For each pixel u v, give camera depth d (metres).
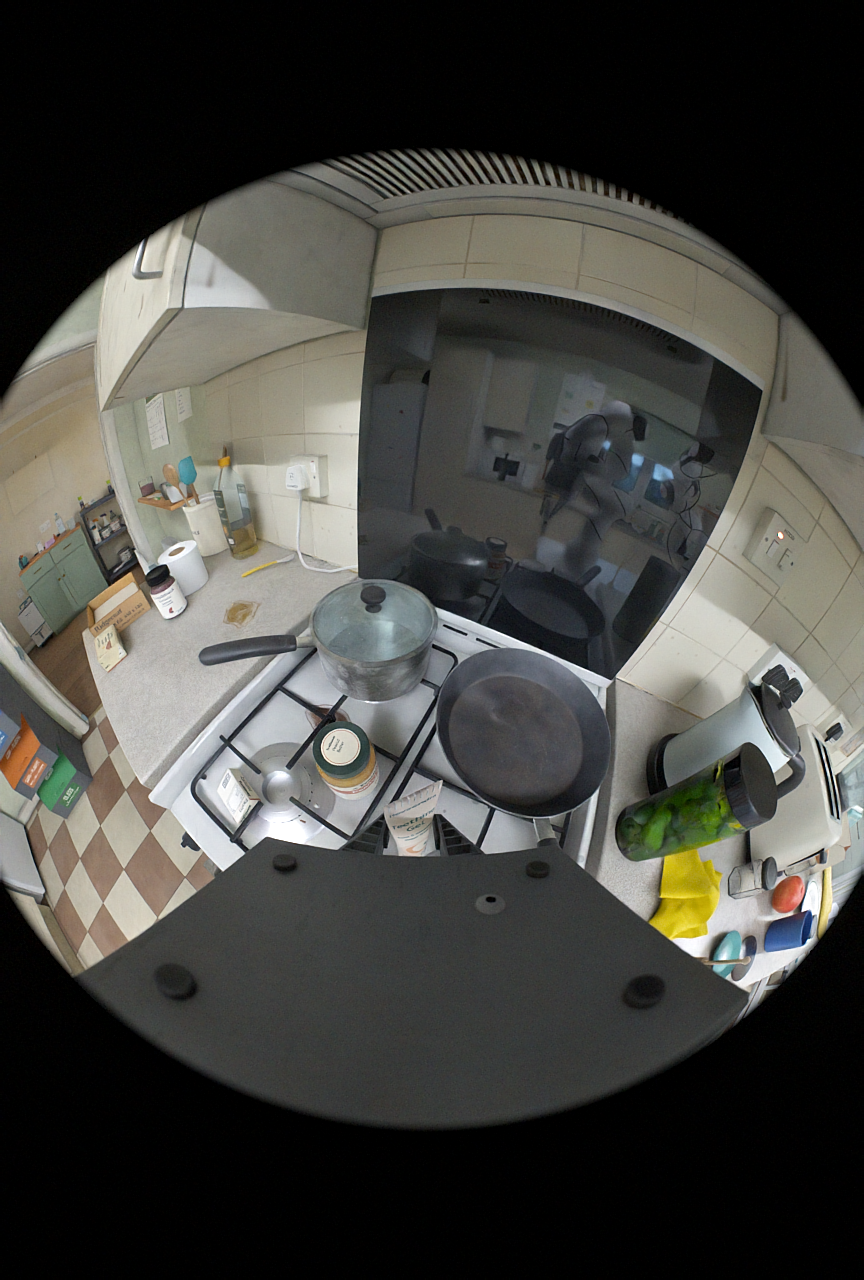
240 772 0.296
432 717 0.424
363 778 0.272
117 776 0.759
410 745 0.372
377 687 0.358
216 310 0.092
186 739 0.302
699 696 0.391
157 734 0.281
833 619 0.132
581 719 0.385
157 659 0.371
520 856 0.056
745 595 0.251
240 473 0.564
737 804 0.117
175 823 0.746
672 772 0.285
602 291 0.111
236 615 0.476
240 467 0.550
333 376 0.328
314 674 0.453
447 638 0.524
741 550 0.225
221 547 0.638
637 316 0.109
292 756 0.344
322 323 0.211
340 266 0.136
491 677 0.439
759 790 0.109
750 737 0.177
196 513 0.529
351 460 0.433
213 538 0.603
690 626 0.337
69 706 0.714
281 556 0.642
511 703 0.408
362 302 0.212
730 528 0.222
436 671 0.490
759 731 0.166
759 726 0.168
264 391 0.380
